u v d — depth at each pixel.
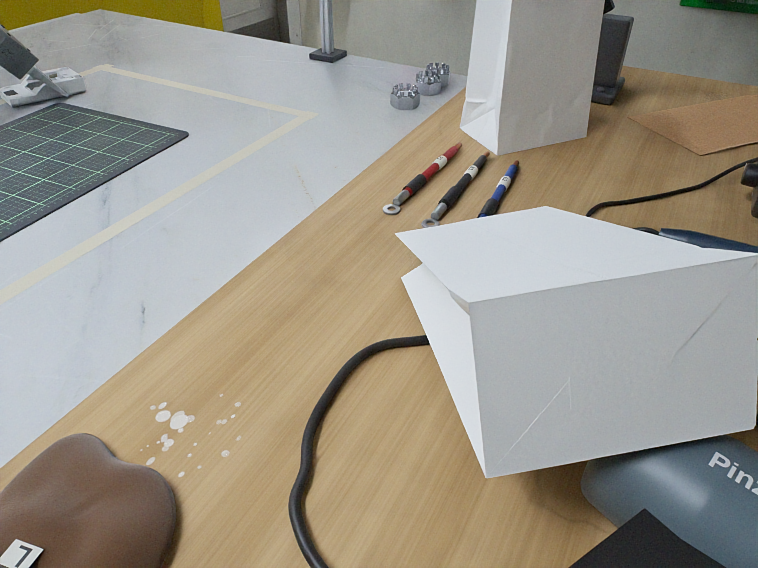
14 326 0.604
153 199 0.808
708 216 0.576
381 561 0.304
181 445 0.360
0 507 0.307
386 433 0.368
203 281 0.665
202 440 0.363
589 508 0.329
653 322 0.255
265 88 1.148
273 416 0.378
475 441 0.285
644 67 1.986
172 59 1.283
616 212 0.581
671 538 0.266
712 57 1.880
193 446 0.360
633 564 0.259
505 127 0.665
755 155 0.684
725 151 0.692
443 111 0.781
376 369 0.411
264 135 0.976
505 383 0.255
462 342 0.348
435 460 0.353
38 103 1.078
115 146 0.932
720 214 0.580
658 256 0.285
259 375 0.406
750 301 0.258
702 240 0.463
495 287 0.268
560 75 0.663
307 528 0.318
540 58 0.640
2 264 0.688
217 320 0.450
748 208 0.589
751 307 0.258
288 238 0.540
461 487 0.339
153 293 0.648
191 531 0.317
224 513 0.325
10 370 0.555
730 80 1.890
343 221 0.564
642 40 1.946
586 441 0.267
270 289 0.481
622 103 0.809
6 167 0.873
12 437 0.495
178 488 0.337
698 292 0.253
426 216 0.572
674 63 1.938
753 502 0.258
